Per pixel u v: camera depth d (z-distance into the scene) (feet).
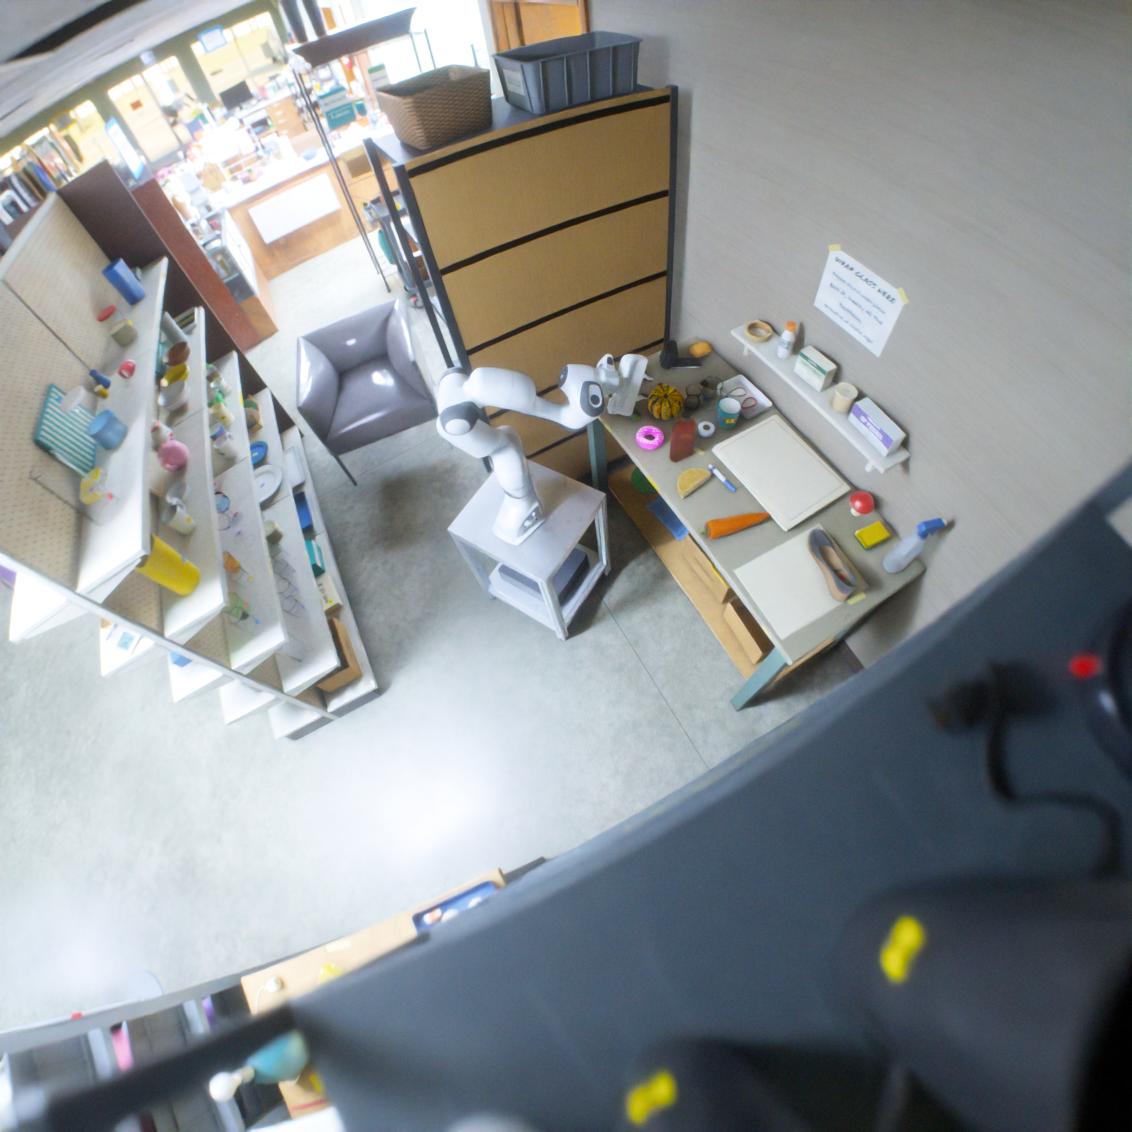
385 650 8.403
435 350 11.776
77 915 6.725
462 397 4.466
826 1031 0.883
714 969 0.990
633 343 6.951
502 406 4.607
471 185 4.220
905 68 2.436
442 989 1.036
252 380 9.330
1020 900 0.609
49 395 3.925
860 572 4.994
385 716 7.885
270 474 8.328
